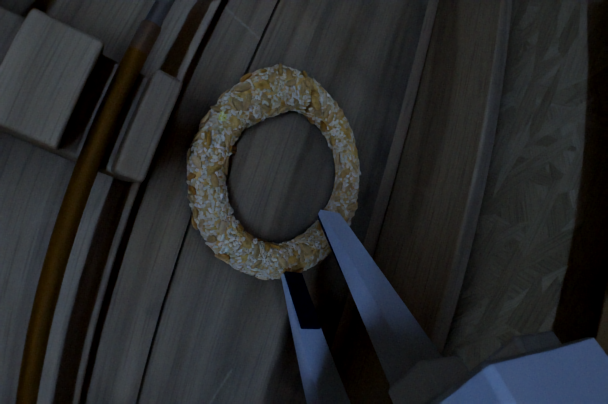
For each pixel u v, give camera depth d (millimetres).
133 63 121
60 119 103
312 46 231
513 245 212
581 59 208
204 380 199
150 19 124
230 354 209
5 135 125
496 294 210
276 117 219
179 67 170
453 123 255
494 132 242
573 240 183
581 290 171
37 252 136
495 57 243
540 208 205
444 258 225
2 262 126
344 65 248
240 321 212
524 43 248
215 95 195
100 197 152
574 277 176
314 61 233
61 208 111
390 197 279
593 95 196
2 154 124
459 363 97
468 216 225
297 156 230
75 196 112
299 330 154
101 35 146
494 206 231
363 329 254
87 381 158
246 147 209
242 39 202
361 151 262
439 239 233
